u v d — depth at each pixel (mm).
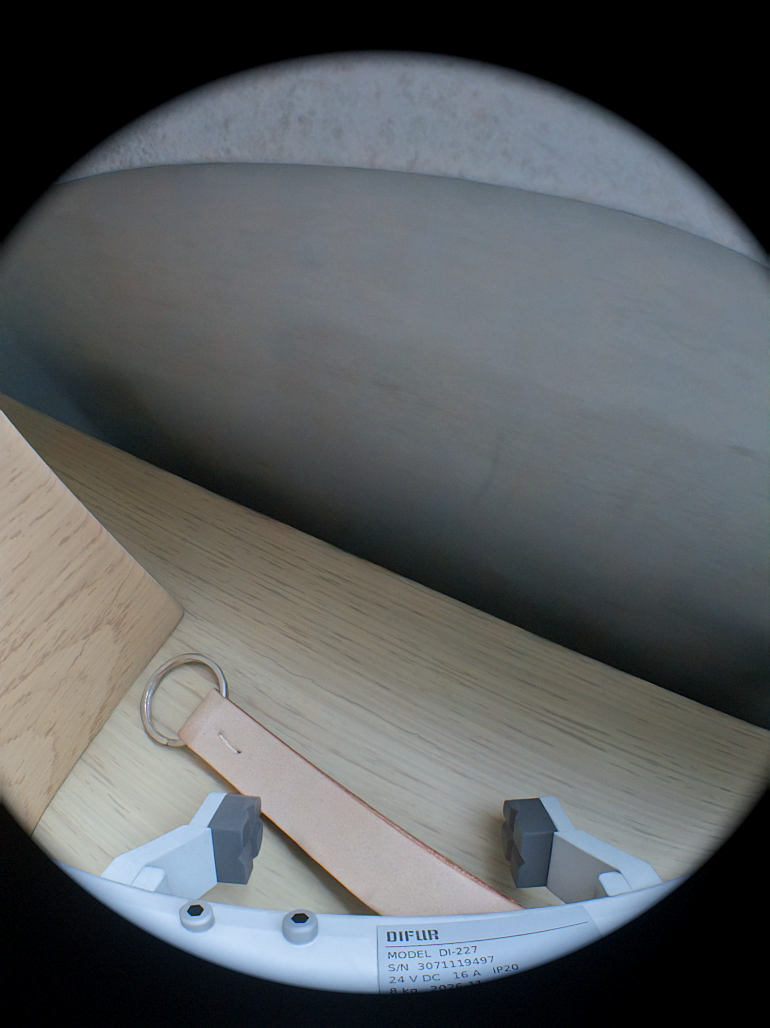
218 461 277
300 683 144
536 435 141
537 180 77
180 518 186
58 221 163
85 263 180
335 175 105
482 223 99
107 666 127
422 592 164
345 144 87
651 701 137
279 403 197
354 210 111
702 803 116
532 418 137
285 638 153
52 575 98
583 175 72
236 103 87
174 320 184
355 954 54
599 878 75
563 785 123
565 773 125
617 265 92
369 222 112
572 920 58
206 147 100
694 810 115
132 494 195
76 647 113
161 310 183
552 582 204
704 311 89
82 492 197
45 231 172
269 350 172
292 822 107
